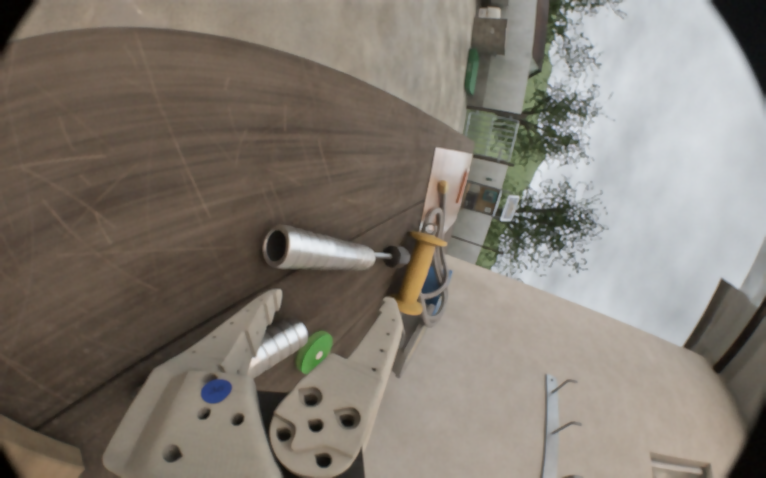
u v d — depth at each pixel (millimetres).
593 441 306
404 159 255
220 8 452
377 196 229
